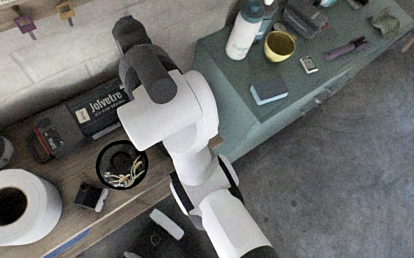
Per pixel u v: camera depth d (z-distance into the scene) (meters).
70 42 0.605
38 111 0.742
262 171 1.738
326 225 1.690
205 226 0.523
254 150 1.778
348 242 1.677
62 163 0.710
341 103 2.036
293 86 0.926
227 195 0.538
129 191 0.716
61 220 0.664
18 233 0.549
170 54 0.903
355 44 1.027
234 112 0.961
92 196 0.653
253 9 0.743
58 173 0.700
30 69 0.602
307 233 1.651
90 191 0.656
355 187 1.816
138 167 0.656
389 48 2.130
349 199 1.778
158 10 0.688
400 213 1.808
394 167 1.925
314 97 1.167
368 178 1.857
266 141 1.816
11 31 0.500
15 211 0.654
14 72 0.583
